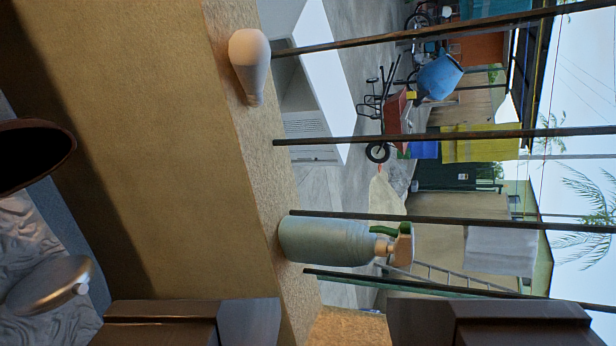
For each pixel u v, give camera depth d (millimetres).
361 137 552
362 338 738
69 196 771
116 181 681
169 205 654
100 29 522
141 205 687
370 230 574
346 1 4463
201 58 480
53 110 652
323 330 775
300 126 2236
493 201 8018
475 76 17924
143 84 541
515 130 467
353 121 2583
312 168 3564
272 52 541
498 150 2855
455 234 7245
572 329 68
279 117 639
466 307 72
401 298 125
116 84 562
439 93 5289
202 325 74
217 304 77
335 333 762
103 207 741
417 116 10770
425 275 6386
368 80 5286
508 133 469
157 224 696
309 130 2246
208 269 702
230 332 84
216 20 475
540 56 6988
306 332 761
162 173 620
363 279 688
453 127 2932
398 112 4654
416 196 8828
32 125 369
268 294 668
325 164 2461
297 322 719
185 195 624
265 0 2004
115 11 497
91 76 575
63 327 514
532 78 6852
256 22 564
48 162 420
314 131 2241
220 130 526
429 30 446
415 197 8795
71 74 590
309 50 516
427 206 8344
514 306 72
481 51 13018
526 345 65
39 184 483
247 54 471
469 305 73
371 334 743
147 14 480
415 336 105
